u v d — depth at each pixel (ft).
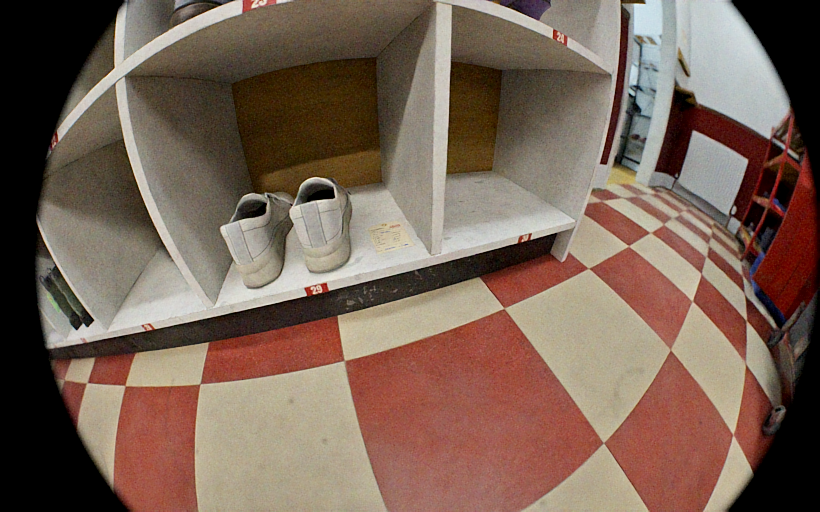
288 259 1.069
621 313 1.241
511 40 0.777
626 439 0.598
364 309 1.325
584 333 1.152
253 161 1.375
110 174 0.482
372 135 1.672
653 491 0.312
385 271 1.051
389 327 1.230
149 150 0.361
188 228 0.648
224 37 0.343
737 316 0.901
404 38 0.763
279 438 0.671
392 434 0.771
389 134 1.369
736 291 1.175
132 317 0.567
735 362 0.580
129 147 0.266
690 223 2.788
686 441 0.418
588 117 1.107
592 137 1.139
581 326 1.195
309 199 1.508
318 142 1.531
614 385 0.851
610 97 0.902
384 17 0.578
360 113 1.527
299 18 0.438
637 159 5.955
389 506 0.515
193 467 0.377
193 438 0.497
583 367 0.975
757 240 1.631
